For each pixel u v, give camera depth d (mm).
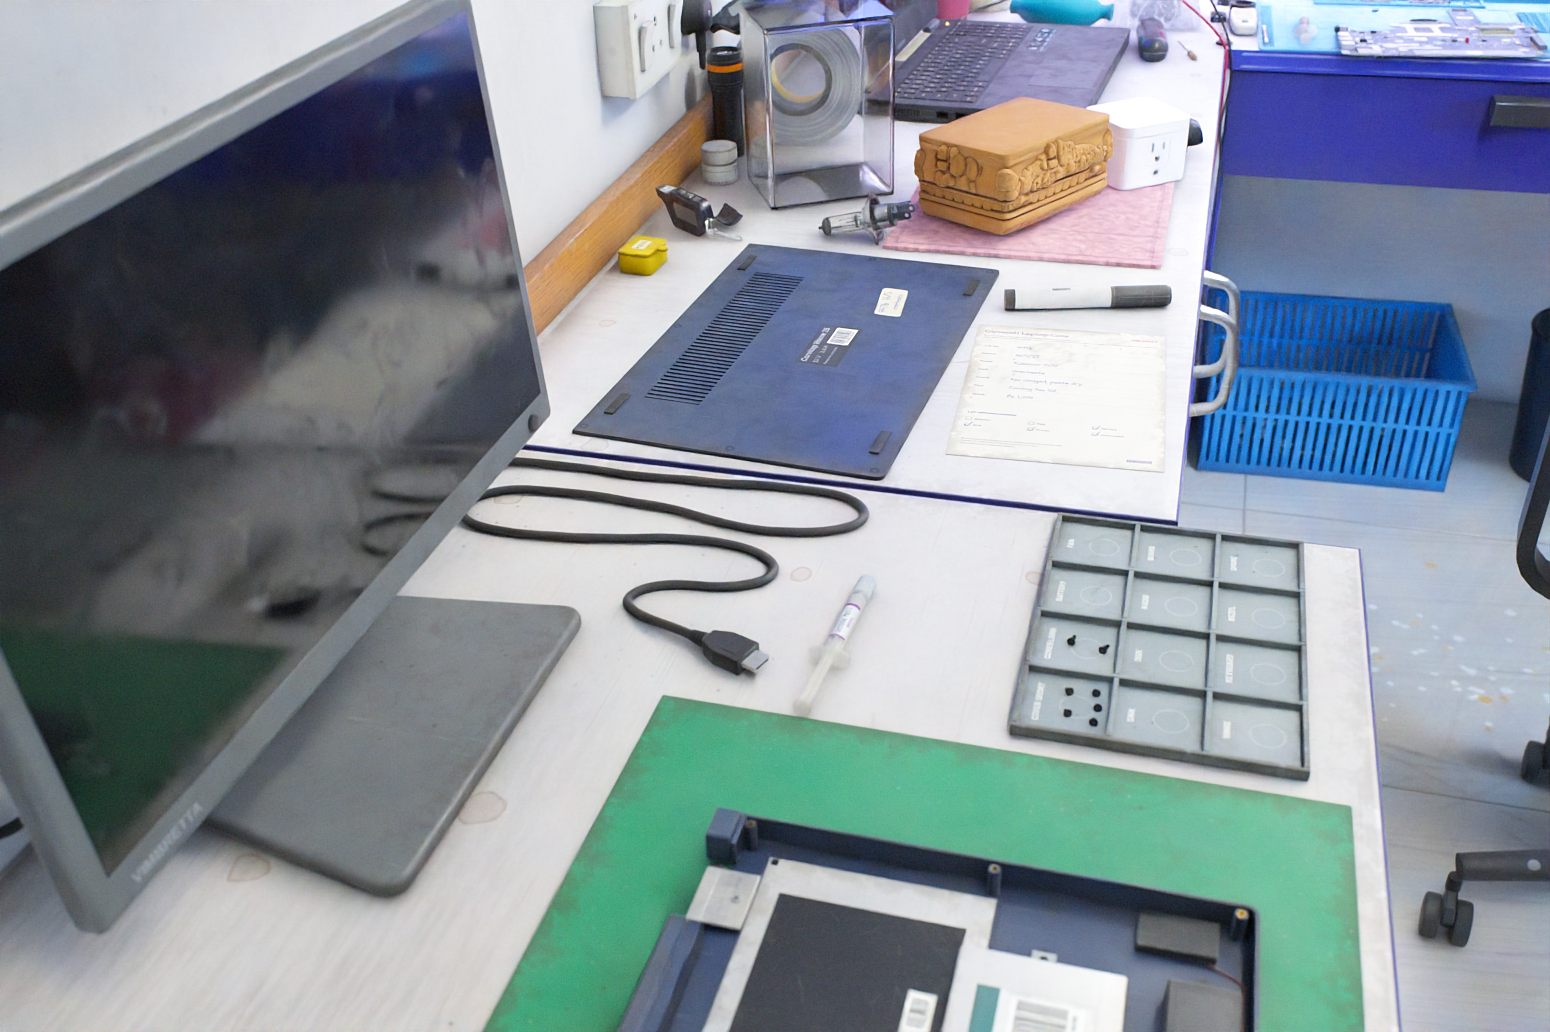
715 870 670
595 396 1099
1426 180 1826
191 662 603
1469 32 1788
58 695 534
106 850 564
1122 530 913
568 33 1220
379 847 695
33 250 506
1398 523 2254
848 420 1046
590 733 777
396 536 748
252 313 623
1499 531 2225
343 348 689
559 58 1209
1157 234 1308
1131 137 1369
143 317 560
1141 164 1388
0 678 508
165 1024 629
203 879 699
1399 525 2249
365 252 700
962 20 1887
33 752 526
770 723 775
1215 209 1905
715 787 736
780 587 882
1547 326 2319
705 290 1247
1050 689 787
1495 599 2084
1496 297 2462
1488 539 2210
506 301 841
